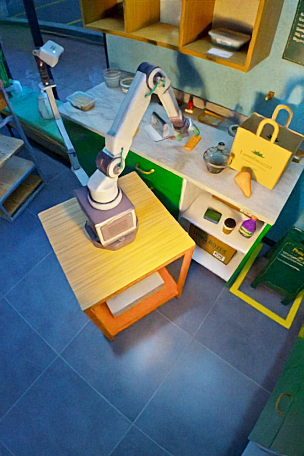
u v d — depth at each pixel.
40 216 1.140
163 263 1.015
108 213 0.884
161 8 1.162
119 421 1.283
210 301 1.675
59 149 2.545
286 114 1.182
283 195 1.076
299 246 1.349
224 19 1.033
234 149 1.090
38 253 1.867
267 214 1.017
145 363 1.459
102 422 1.278
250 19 0.969
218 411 1.312
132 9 1.038
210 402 1.339
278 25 0.928
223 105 1.368
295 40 0.924
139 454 1.191
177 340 1.535
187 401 1.344
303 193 1.424
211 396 1.357
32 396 1.337
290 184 1.115
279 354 1.480
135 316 1.471
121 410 1.315
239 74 1.190
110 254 1.033
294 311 1.631
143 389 1.379
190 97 1.443
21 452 1.159
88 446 1.206
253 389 1.373
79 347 1.504
